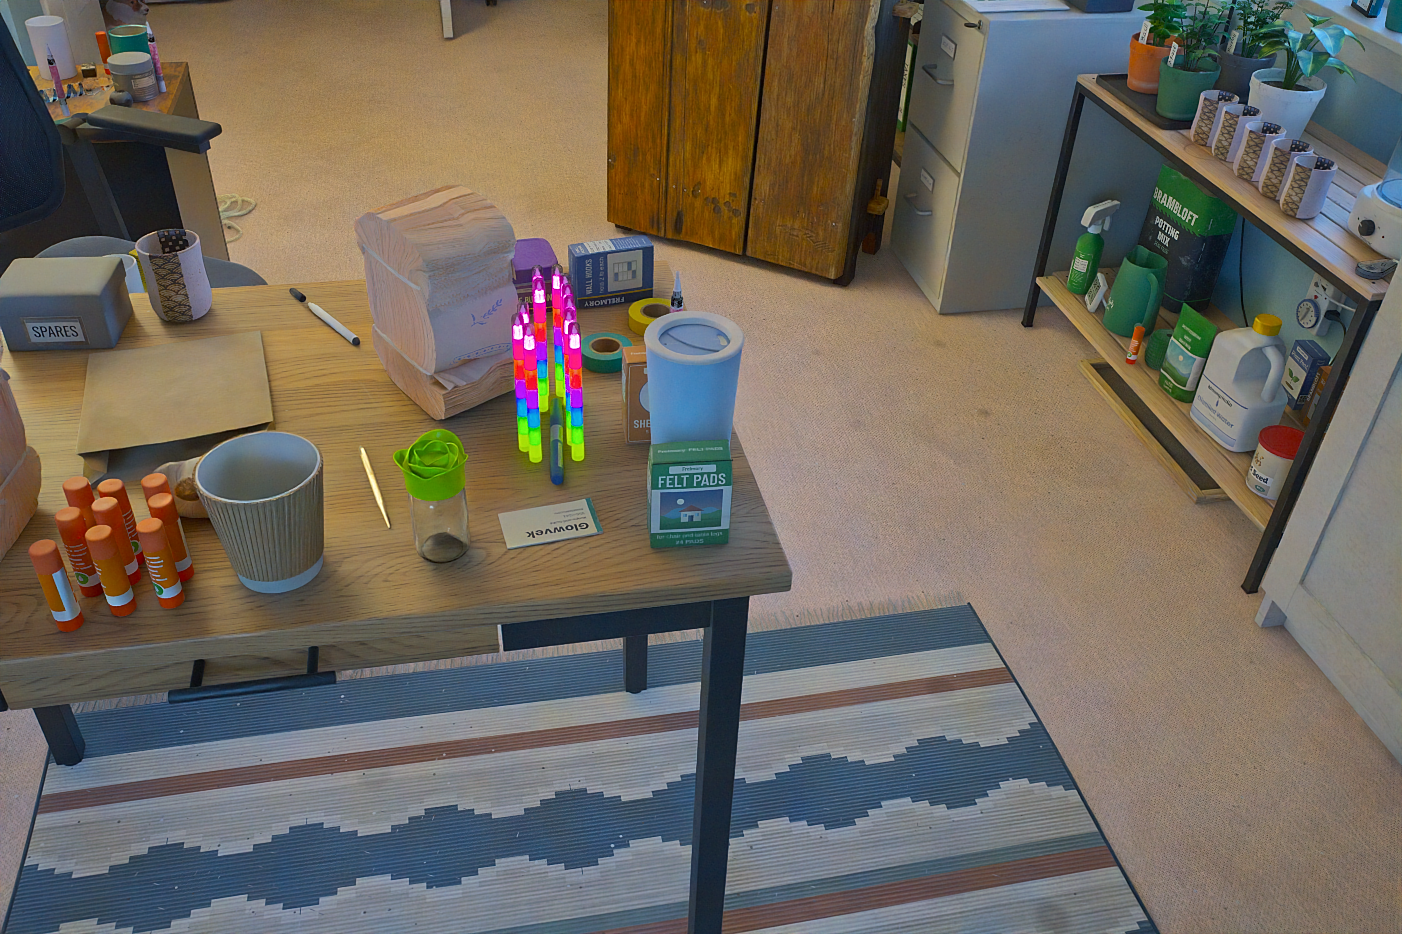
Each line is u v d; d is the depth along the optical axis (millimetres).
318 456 1009
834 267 3049
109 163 2305
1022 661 2046
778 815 1769
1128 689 2003
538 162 3694
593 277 1426
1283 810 1814
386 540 1095
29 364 1311
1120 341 2651
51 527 1094
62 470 1163
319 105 4016
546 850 1708
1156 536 2330
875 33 2738
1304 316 2499
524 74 4329
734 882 1676
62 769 1793
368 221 1199
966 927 1632
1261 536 2341
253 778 1792
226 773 1797
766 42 2838
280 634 1002
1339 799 1834
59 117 2323
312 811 1748
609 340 1363
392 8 4914
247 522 971
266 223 3293
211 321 1397
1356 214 1976
